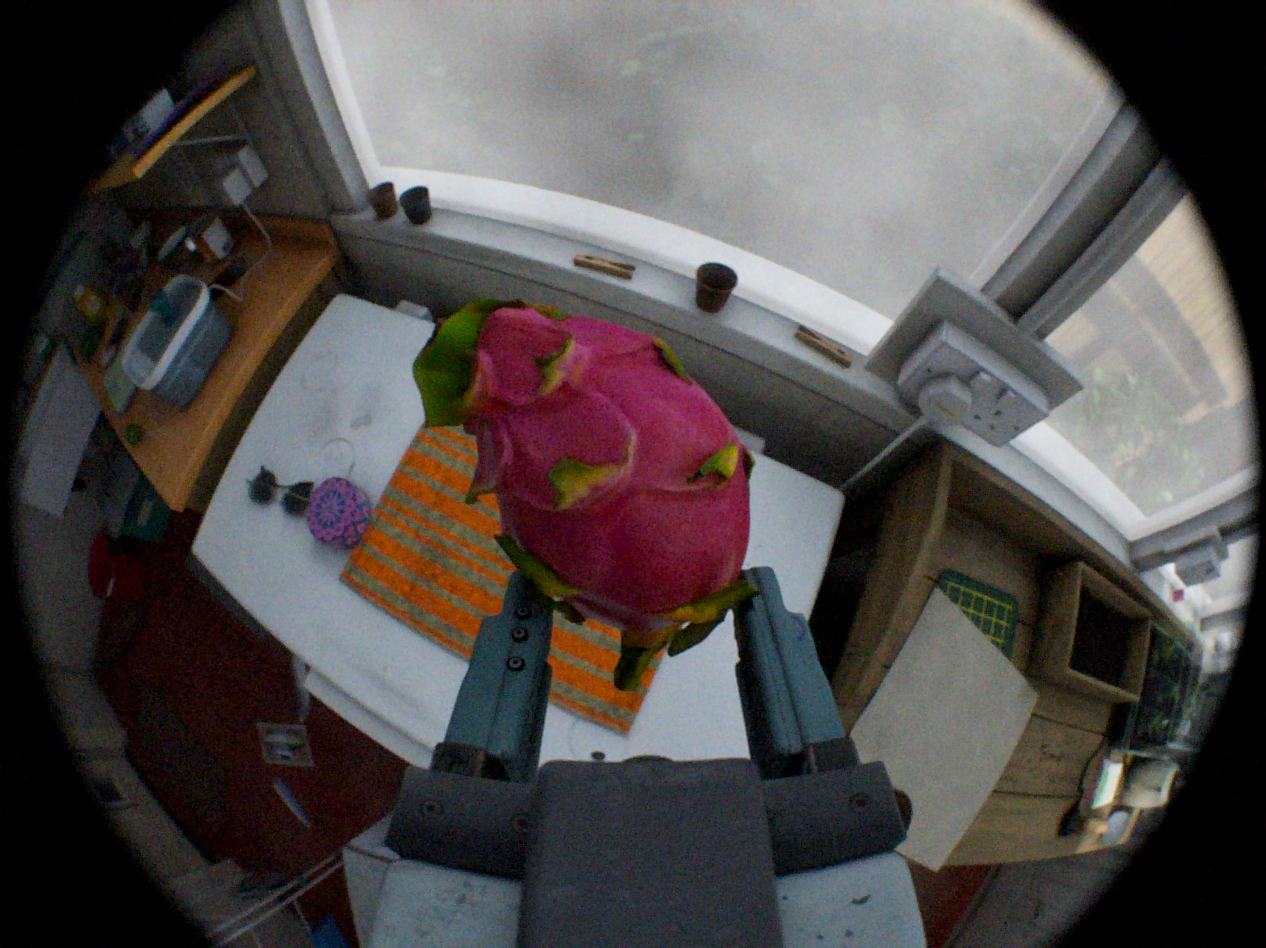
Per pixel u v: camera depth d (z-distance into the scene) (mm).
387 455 530
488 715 97
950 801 408
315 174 476
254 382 573
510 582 142
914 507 475
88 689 829
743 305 510
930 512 434
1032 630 486
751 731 116
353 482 517
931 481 455
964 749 429
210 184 513
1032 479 467
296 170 453
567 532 109
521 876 57
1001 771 417
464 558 493
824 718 93
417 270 626
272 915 716
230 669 1131
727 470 108
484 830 63
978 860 370
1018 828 381
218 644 1152
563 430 102
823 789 69
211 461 529
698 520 113
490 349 100
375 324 591
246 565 471
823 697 99
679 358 590
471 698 101
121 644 1015
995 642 477
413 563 488
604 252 525
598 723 447
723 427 119
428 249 567
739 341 511
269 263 600
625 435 102
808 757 84
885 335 405
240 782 989
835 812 64
